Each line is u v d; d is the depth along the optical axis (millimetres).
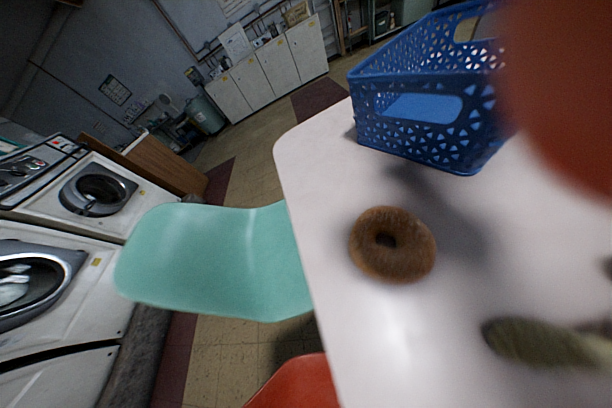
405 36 205
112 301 894
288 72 2701
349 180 225
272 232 607
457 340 99
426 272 117
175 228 370
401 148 198
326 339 134
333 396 284
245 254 518
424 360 101
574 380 71
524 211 119
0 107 2678
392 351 111
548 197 115
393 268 122
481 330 96
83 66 2482
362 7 2524
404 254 125
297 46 2398
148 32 2347
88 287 820
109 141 3766
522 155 142
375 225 153
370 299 137
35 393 575
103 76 2675
